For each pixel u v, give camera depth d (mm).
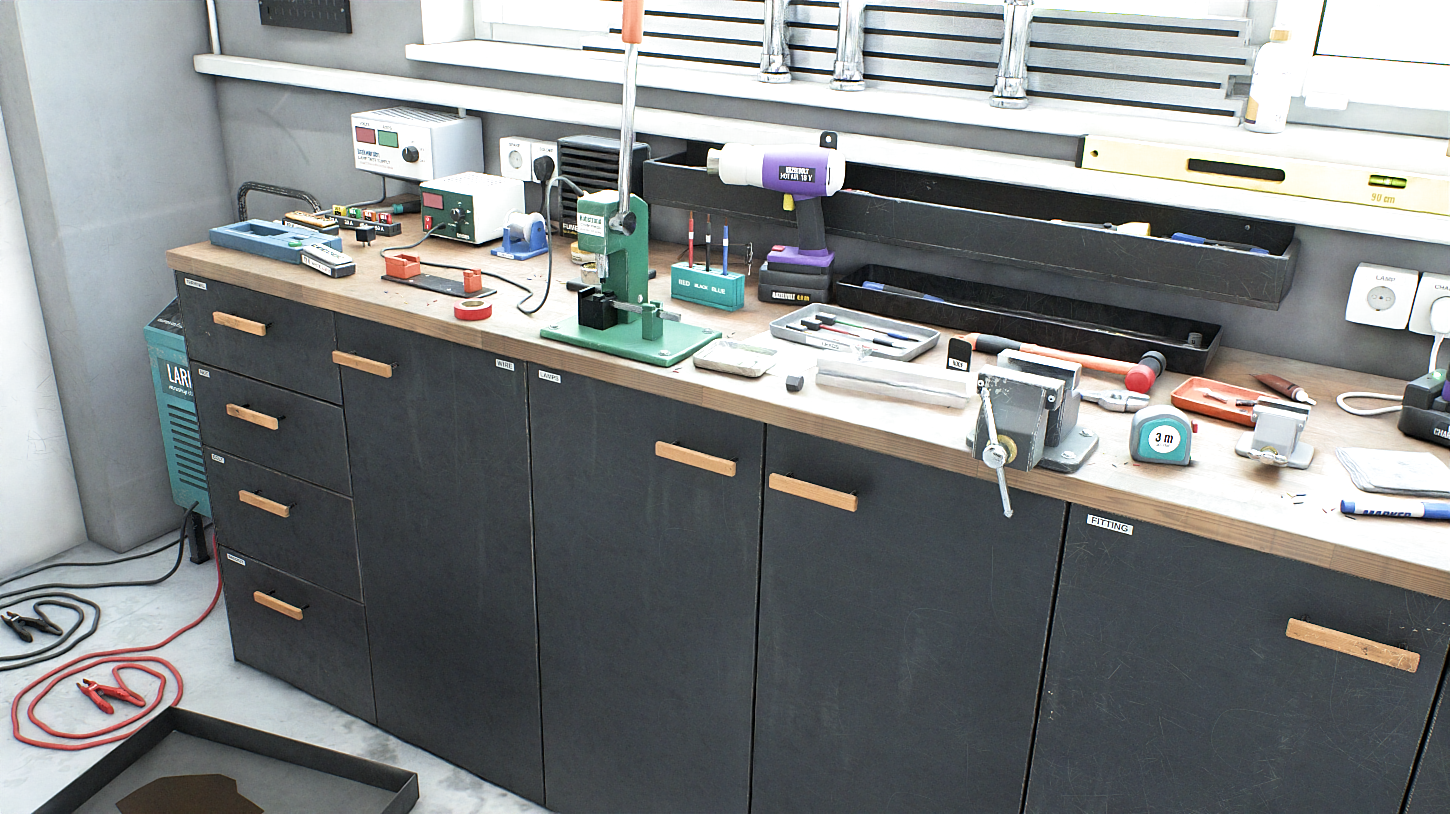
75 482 3095
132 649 2701
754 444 1740
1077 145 1929
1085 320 2022
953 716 1711
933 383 1682
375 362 2061
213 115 3049
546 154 2502
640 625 1980
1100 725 1592
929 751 1754
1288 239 1857
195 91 2991
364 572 2325
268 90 2942
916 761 1772
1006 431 1440
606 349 1841
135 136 2880
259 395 2319
